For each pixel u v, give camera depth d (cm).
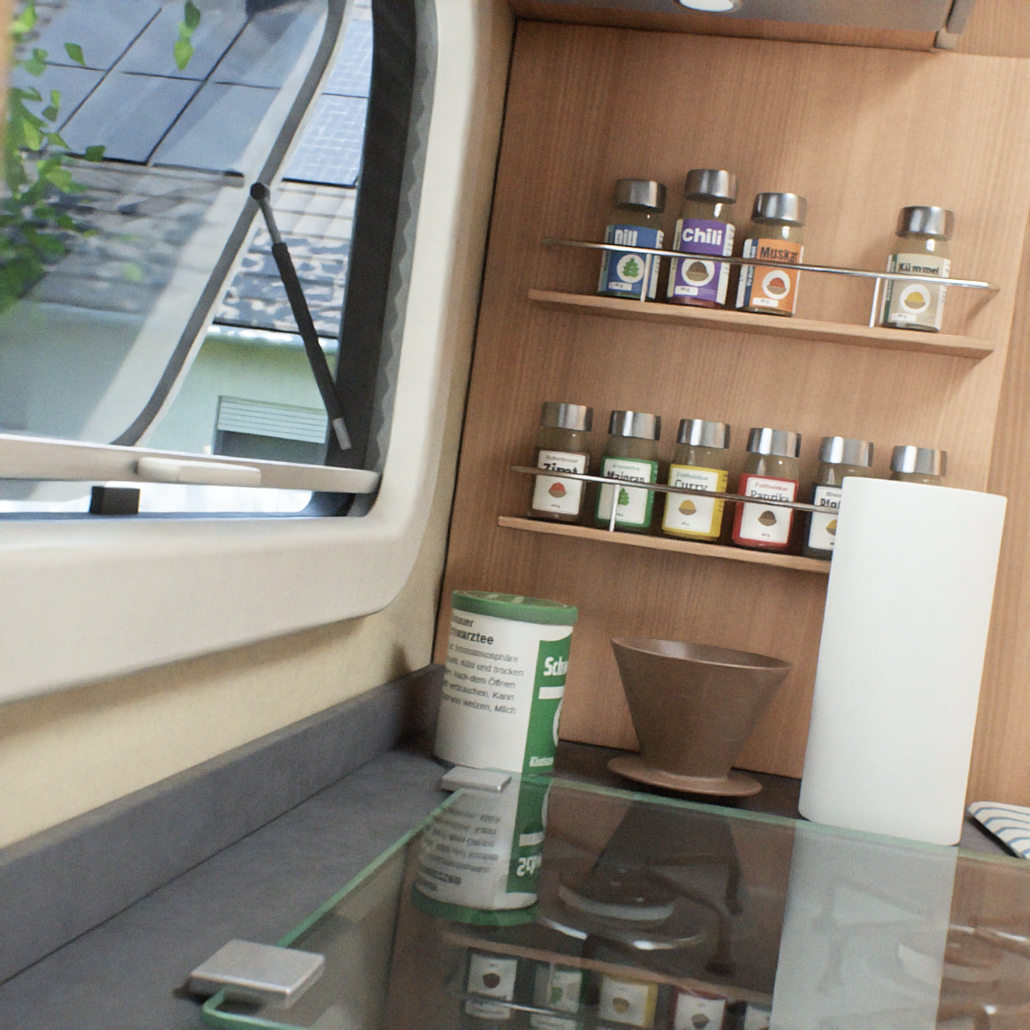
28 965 58.2
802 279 120.1
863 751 101.2
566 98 123.1
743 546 121.0
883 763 100.7
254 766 80.6
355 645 102.3
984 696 121.4
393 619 111.5
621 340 122.5
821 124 119.8
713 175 116.4
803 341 120.1
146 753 69.9
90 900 62.8
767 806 108.2
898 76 118.8
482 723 105.6
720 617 121.3
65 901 60.5
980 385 117.9
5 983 56.7
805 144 120.0
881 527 101.3
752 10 96.3
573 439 123.2
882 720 100.8
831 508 113.9
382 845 82.9
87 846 61.7
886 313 115.0
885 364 119.1
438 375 102.8
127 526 61.9
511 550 124.1
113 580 57.1
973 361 118.0
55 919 59.9
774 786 116.3
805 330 114.1
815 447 120.0
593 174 122.8
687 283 116.6
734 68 120.9
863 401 119.4
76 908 61.6
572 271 123.1
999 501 101.8
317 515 96.0
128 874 66.2
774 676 104.2
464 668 106.4
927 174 118.5
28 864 56.9
